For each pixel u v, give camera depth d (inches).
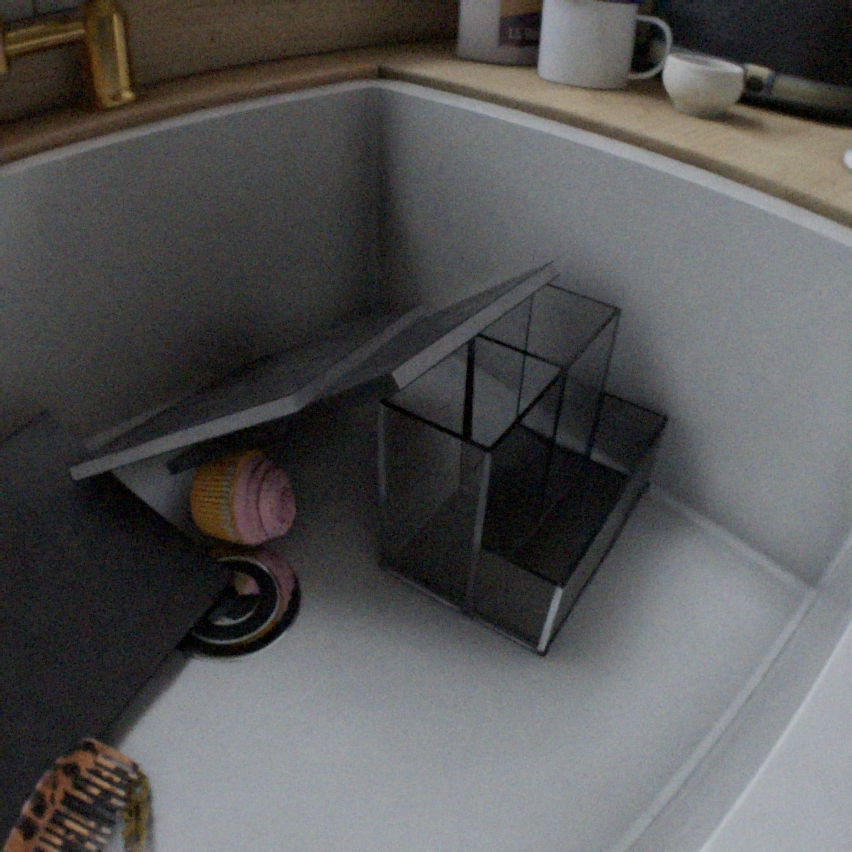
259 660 14.46
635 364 17.87
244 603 15.52
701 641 14.99
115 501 15.47
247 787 12.07
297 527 17.65
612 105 18.32
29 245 15.80
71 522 14.68
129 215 17.46
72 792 11.01
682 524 18.00
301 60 22.76
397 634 15.17
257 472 16.09
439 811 11.88
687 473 17.92
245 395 14.64
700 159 15.16
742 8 20.14
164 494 18.38
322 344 19.04
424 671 14.42
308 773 12.41
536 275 15.21
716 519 17.71
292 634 15.05
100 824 11.06
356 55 23.58
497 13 21.38
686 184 14.57
